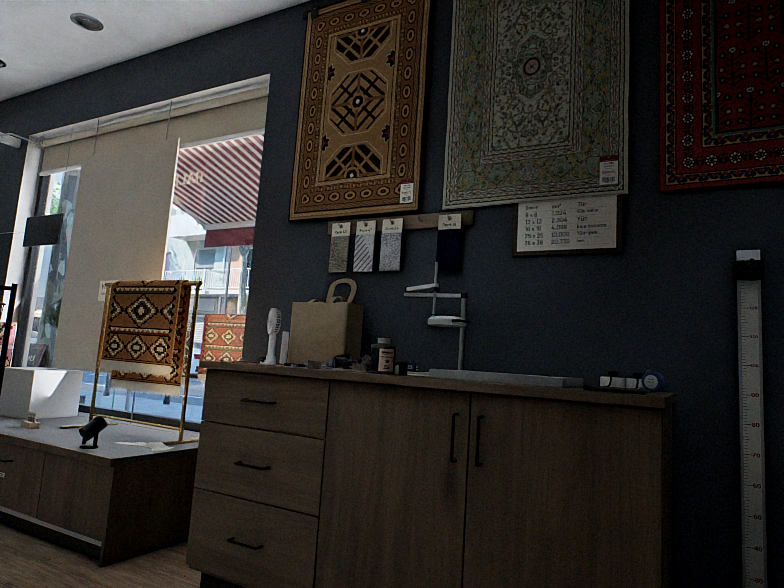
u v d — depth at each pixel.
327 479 1.896
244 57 3.412
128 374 3.215
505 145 2.462
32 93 4.618
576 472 1.515
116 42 3.794
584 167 2.278
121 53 3.933
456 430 1.699
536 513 1.550
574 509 1.504
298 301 2.925
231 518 2.074
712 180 2.040
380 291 2.689
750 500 1.844
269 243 3.085
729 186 2.030
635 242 2.158
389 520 1.762
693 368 2.000
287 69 3.217
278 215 3.084
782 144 1.946
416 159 2.674
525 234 2.365
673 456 1.990
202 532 2.133
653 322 2.086
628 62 2.257
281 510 1.970
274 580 1.940
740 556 1.853
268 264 3.066
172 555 2.525
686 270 2.058
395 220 2.658
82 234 3.998
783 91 1.969
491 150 2.491
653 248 2.124
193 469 2.764
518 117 2.453
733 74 2.056
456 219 2.502
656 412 1.442
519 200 2.394
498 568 1.578
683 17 2.173
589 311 2.204
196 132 3.679
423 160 2.680
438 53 2.729
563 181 2.312
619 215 2.191
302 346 2.581
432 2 2.768
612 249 2.185
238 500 2.071
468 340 2.433
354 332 2.553
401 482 1.762
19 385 3.433
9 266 4.406
